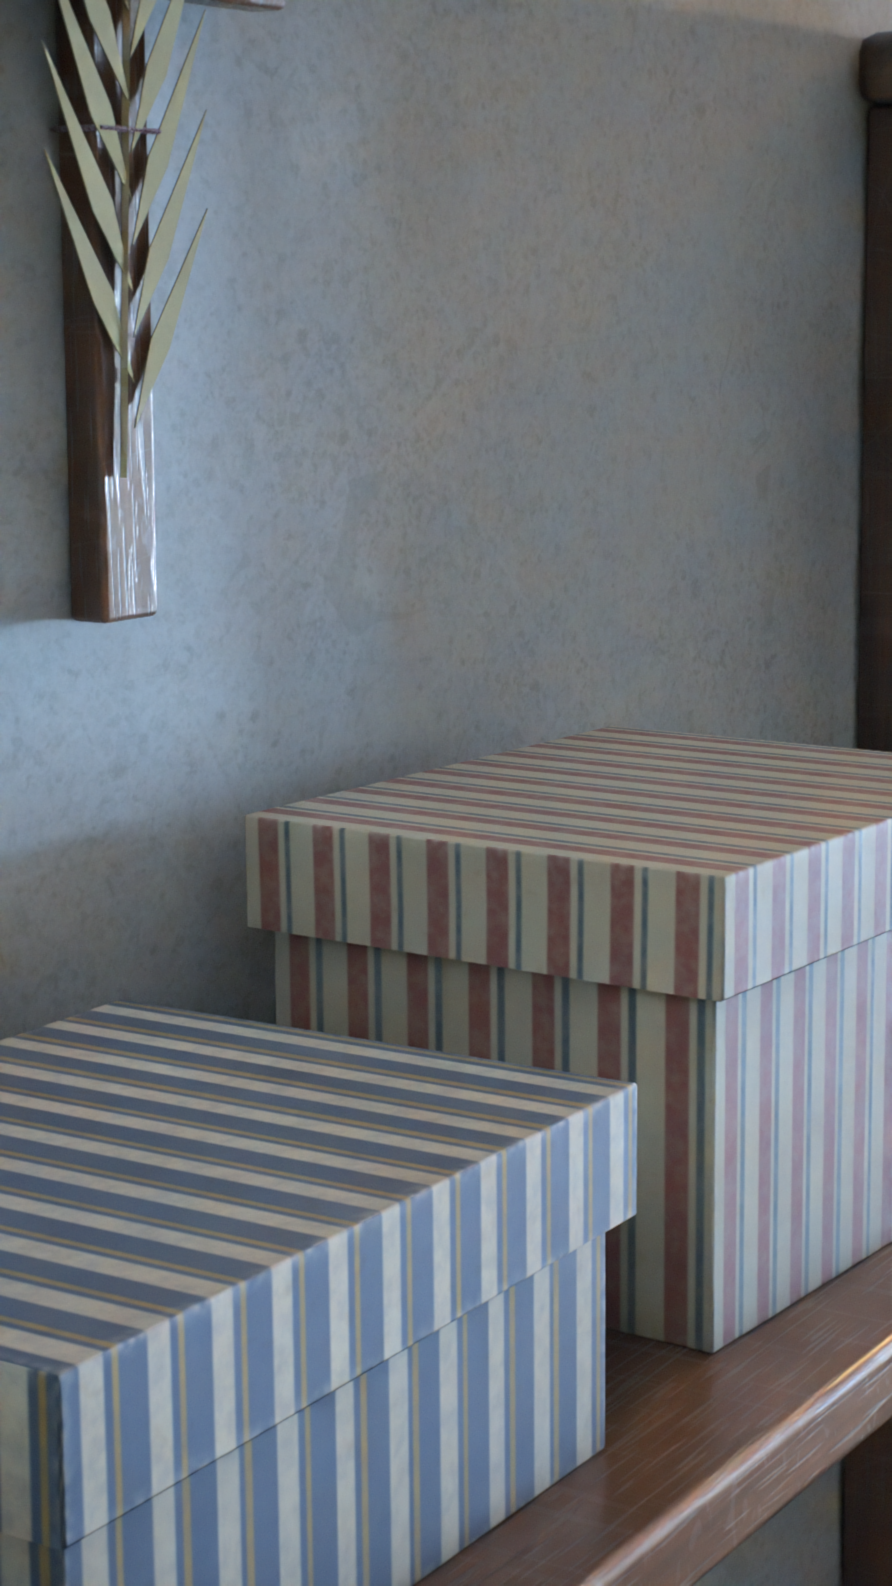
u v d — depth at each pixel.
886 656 0.904
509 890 0.555
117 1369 0.371
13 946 0.566
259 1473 0.410
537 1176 0.465
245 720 0.627
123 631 0.587
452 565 0.696
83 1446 0.366
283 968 0.599
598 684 0.766
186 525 0.602
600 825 0.577
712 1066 0.538
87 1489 0.368
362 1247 0.420
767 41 0.819
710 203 0.797
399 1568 0.446
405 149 0.661
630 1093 0.491
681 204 0.782
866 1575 0.962
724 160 0.802
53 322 0.559
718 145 0.798
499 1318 0.467
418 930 0.570
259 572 0.626
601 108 0.739
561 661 0.747
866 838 0.573
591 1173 0.481
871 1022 0.593
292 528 0.636
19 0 0.542
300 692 0.644
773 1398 0.527
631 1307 0.558
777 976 0.547
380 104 0.651
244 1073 0.501
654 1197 0.551
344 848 0.579
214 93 0.597
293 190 0.625
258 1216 0.423
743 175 0.814
